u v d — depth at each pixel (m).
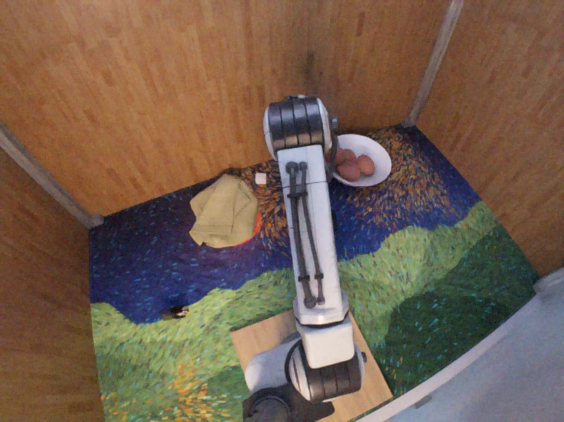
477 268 0.676
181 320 0.623
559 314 0.703
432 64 0.777
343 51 0.659
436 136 0.923
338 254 0.717
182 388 0.534
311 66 0.667
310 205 0.264
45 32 0.358
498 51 0.568
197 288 0.670
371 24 0.613
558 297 0.850
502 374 0.615
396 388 0.525
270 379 0.388
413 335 0.590
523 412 0.394
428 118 0.928
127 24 0.419
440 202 0.804
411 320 0.611
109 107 0.536
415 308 0.627
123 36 0.433
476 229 0.746
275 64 0.626
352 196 0.821
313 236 0.265
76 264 0.637
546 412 0.347
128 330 0.604
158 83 0.546
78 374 0.473
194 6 0.445
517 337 0.797
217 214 0.770
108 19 0.396
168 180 0.797
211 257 0.718
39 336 0.410
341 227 0.762
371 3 0.562
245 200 0.776
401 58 0.741
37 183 0.557
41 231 0.528
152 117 0.608
